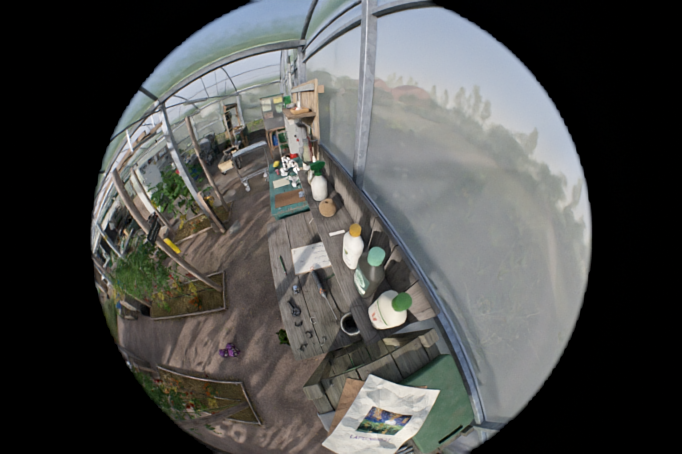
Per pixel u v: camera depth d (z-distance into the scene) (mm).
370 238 634
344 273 602
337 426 190
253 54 643
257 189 3101
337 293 979
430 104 10319
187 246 2122
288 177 1778
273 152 4386
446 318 484
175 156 1057
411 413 185
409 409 195
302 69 1069
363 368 319
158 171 2291
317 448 484
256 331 1467
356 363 636
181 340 1077
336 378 300
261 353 1308
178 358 849
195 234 2252
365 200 594
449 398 189
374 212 555
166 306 1183
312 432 687
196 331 1264
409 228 2459
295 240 1225
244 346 1322
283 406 908
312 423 788
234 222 2501
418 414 177
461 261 2077
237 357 1211
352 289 563
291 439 553
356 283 525
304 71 1101
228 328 1422
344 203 823
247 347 1322
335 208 744
